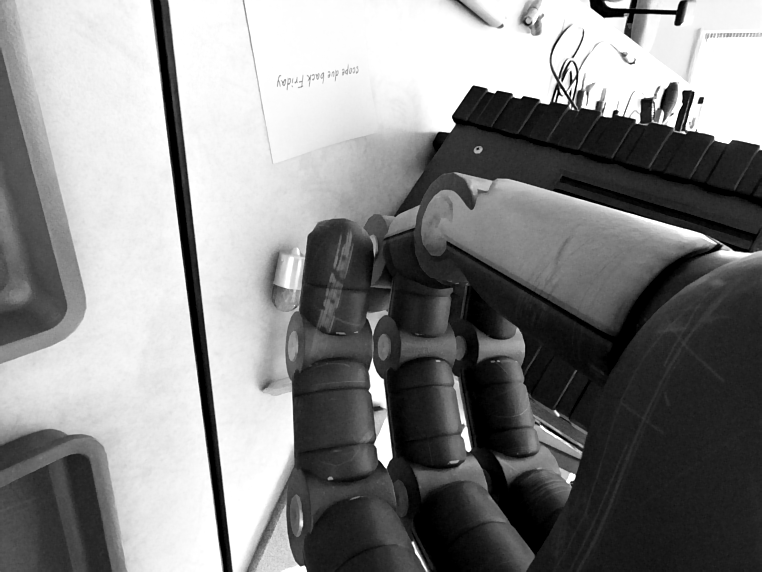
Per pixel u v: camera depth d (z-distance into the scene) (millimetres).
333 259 96
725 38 3679
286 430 271
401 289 109
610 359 54
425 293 107
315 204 242
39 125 117
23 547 162
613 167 229
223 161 190
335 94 233
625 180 224
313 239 98
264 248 221
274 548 283
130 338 177
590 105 644
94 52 143
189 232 187
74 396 165
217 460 233
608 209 66
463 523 85
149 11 153
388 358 110
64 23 135
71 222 150
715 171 203
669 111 1204
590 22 546
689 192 209
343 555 74
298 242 239
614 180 226
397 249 105
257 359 236
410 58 276
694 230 200
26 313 138
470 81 344
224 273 205
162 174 171
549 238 65
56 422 163
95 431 175
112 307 168
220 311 209
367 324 104
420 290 107
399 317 109
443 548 84
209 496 234
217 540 247
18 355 127
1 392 146
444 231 86
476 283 79
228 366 222
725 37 3677
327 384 93
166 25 159
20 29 110
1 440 150
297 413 94
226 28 176
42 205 123
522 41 402
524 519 97
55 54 135
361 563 72
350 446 90
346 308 98
